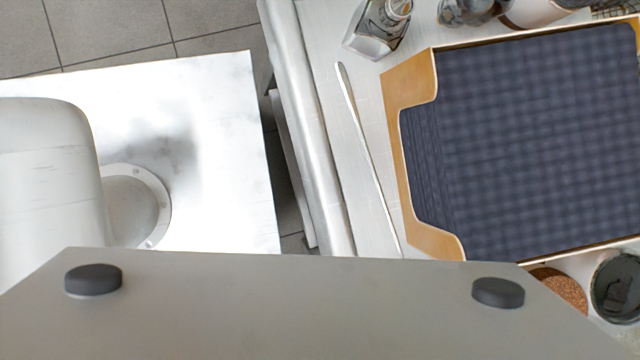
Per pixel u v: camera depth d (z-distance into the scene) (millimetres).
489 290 60
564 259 617
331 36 624
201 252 73
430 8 640
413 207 603
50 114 381
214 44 1462
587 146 498
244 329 51
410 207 605
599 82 497
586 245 507
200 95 690
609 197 499
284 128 1309
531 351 50
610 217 500
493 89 488
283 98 662
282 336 50
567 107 496
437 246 539
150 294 58
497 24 654
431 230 548
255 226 708
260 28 1478
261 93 1486
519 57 486
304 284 64
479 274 71
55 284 59
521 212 491
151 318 52
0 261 371
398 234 646
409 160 586
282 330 51
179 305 56
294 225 1514
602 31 491
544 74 491
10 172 367
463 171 488
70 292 57
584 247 502
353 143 633
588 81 496
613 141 500
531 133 494
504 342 52
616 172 500
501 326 55
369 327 53
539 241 491
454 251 494
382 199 633
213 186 697
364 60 631
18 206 369
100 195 418
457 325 55
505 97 490
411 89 530
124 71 675
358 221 638
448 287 66
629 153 501
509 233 489
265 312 55
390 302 60
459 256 484
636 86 501
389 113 619
